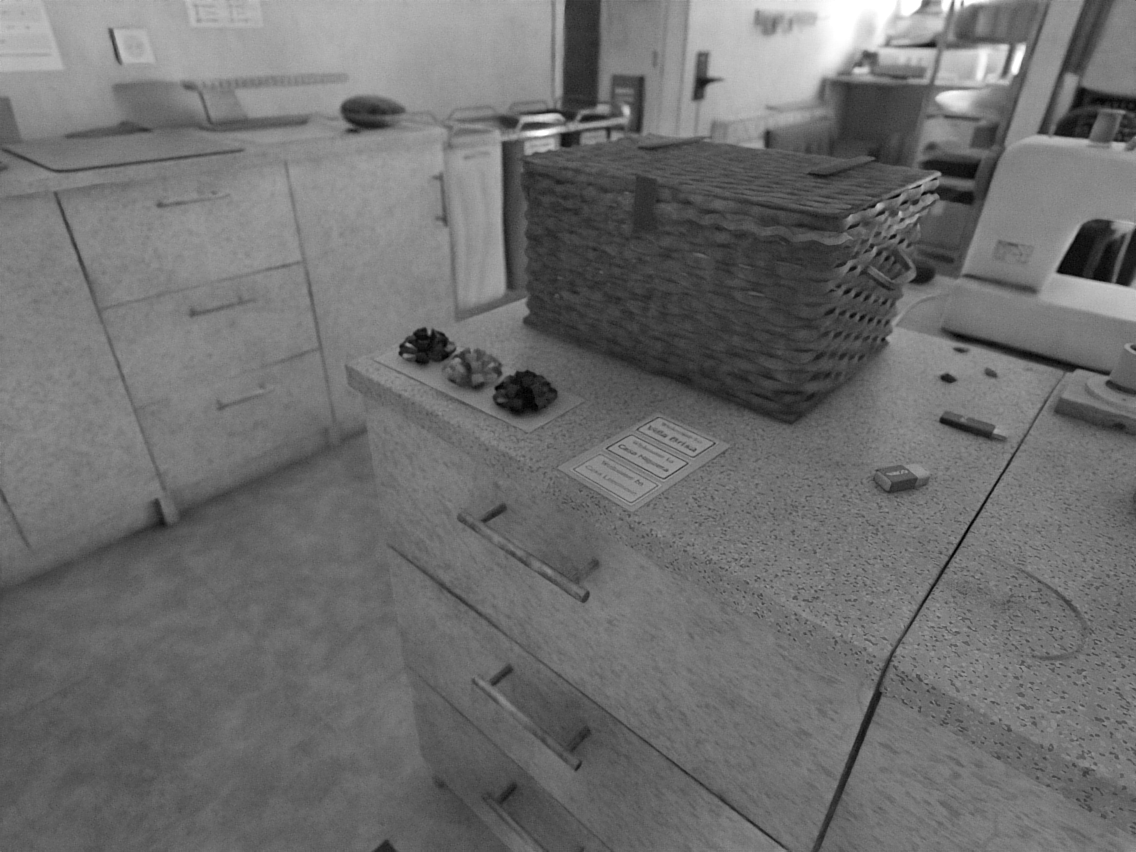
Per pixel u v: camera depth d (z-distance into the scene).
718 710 0.565
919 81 4.435
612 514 0.537
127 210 1.472
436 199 2.064
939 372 0.754
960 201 3.366
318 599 1.596
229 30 1.947
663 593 0.555
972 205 3.296
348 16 2.182
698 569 0.495
